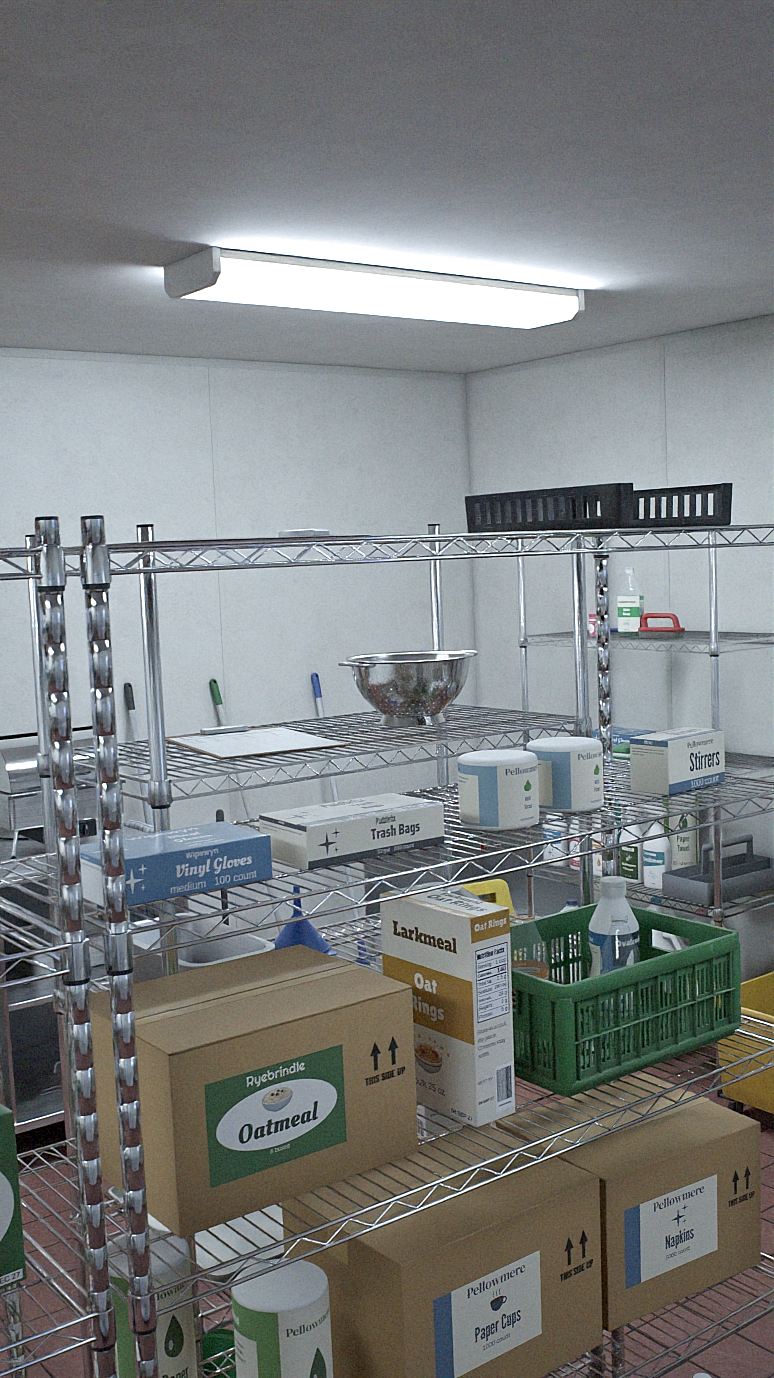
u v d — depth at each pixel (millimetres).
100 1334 1448
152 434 4844
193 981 1849
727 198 2905
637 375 4939
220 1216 1634
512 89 2159
